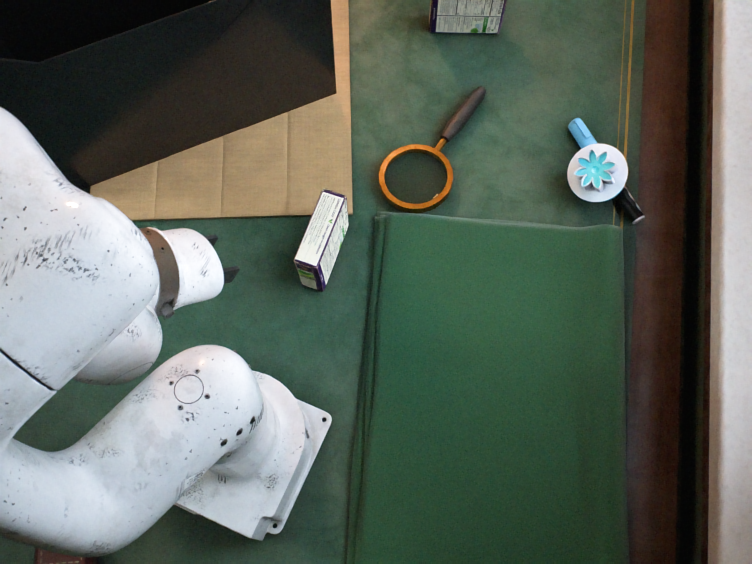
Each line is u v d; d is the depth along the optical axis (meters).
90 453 0.553
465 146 0.946
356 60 0.985
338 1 1.009
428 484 0.814
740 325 0.761
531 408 0.839
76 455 0.553
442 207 0.920
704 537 0.765
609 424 0.819
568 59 0.985
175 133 0.901
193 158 0.936
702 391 0.868
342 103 0.960
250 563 0.794
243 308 0.881
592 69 0.981
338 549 0.799
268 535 0.803
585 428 0.827
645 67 0.983
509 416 0.836
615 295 0.866
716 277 0.788
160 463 0.554
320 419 0.836
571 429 0.831
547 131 0.953
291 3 0.784
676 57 0.987
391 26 1.001
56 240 0.390
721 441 0.727
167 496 0.565
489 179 0.932
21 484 0.450
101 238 0.396
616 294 0.867
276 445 0.739
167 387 0.566
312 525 0.806
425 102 0.966
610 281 0.869
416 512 0.805
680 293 0.887
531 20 1.004
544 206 0.921
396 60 0.985
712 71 0.926
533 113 0.961
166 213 0.913
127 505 0.547
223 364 0.578
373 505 0.805
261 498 0.742
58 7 0.881
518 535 0.797
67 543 0.502
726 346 0.754
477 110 0.962
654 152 0.944
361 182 0.931
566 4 1.012
